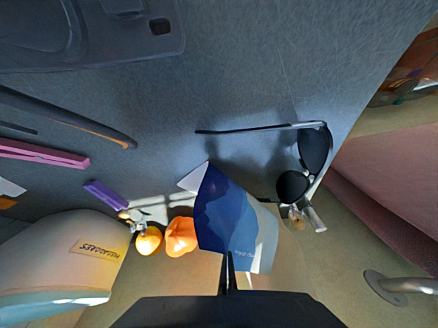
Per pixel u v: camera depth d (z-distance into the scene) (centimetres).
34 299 16.6
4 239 23.6
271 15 9.8
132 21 8.9
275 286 16.6
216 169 17.4
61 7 8.2
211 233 13.9
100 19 8.8
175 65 11.1
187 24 9.7
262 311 5.4
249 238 16.7
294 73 12.2
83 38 9.0
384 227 30.6
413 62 85.1
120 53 9.8
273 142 17.2
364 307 24.6
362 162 37.0
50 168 17.5
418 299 25.0
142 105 13.0
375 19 10.6
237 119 14.7
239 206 17.0
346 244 31.3
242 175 21.2
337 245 31.4
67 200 22.0
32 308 18.4
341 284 26.7
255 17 9.7
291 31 10.4
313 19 10.1
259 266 16.7
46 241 19.2
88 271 21.3
